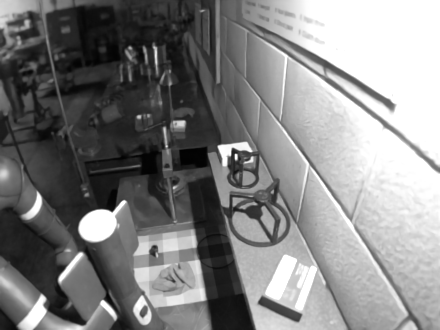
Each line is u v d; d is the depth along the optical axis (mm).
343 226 543
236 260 704
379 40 368
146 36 3925
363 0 382
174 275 1083
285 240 750
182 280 1080
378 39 369
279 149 869
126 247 682
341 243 555
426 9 271
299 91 682
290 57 710
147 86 2942
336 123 535
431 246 313
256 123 1084
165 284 1056
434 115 294
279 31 736
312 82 609
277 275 614
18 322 480
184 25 3691
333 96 532
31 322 493
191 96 2684
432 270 310
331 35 494
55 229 727
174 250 1237
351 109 478
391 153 385
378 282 432
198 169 1734
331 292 611
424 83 302
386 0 333
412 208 349
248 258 704
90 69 6905
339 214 556
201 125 2198
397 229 383
